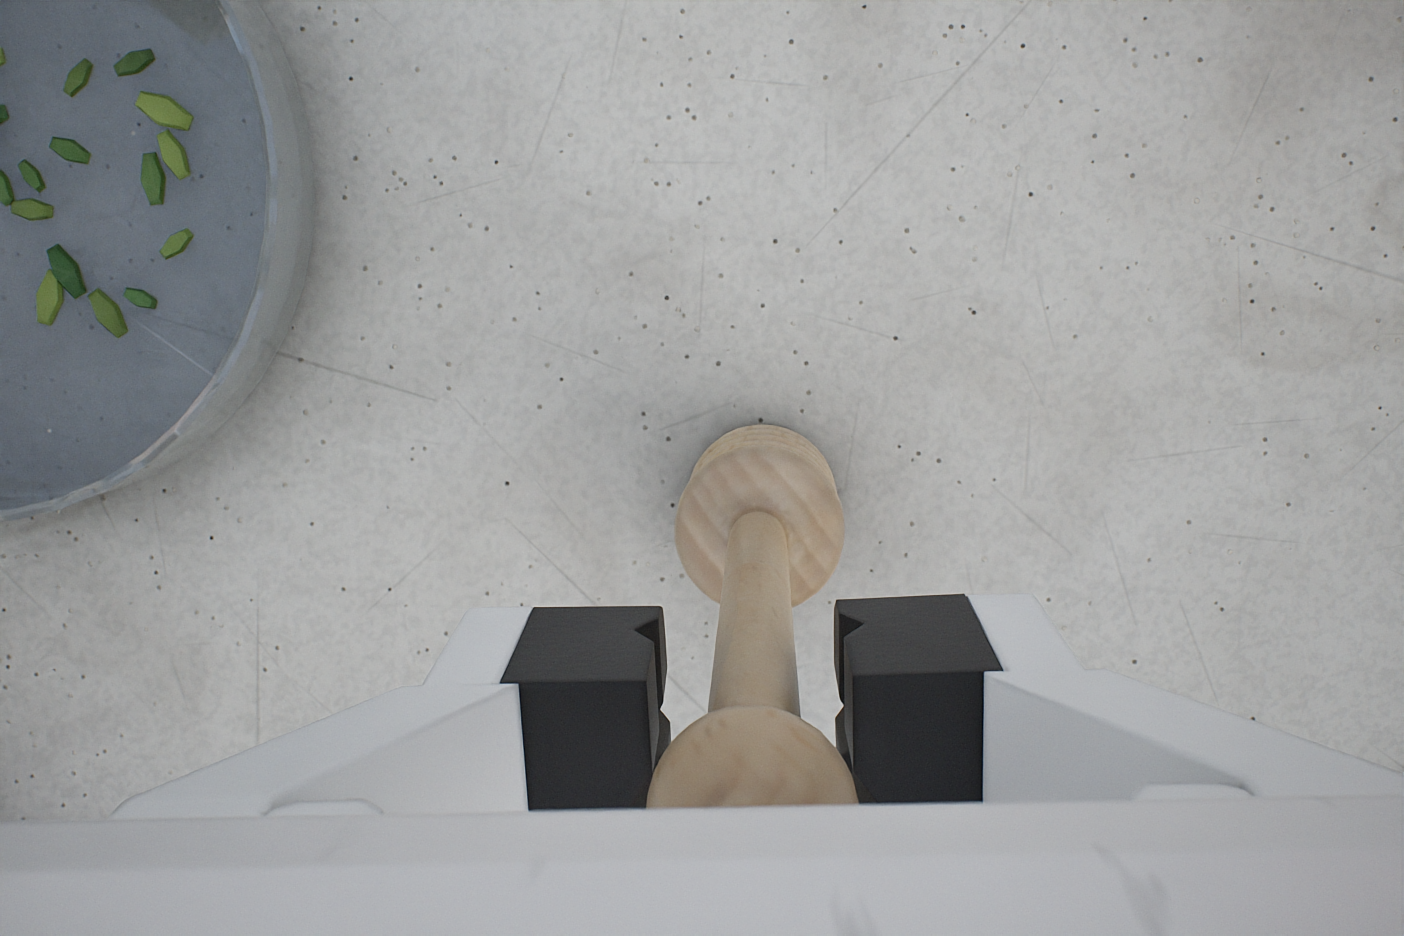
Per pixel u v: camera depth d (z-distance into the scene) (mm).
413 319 177
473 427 178
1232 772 62
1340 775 61
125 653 186
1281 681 174
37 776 190
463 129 173
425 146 174
